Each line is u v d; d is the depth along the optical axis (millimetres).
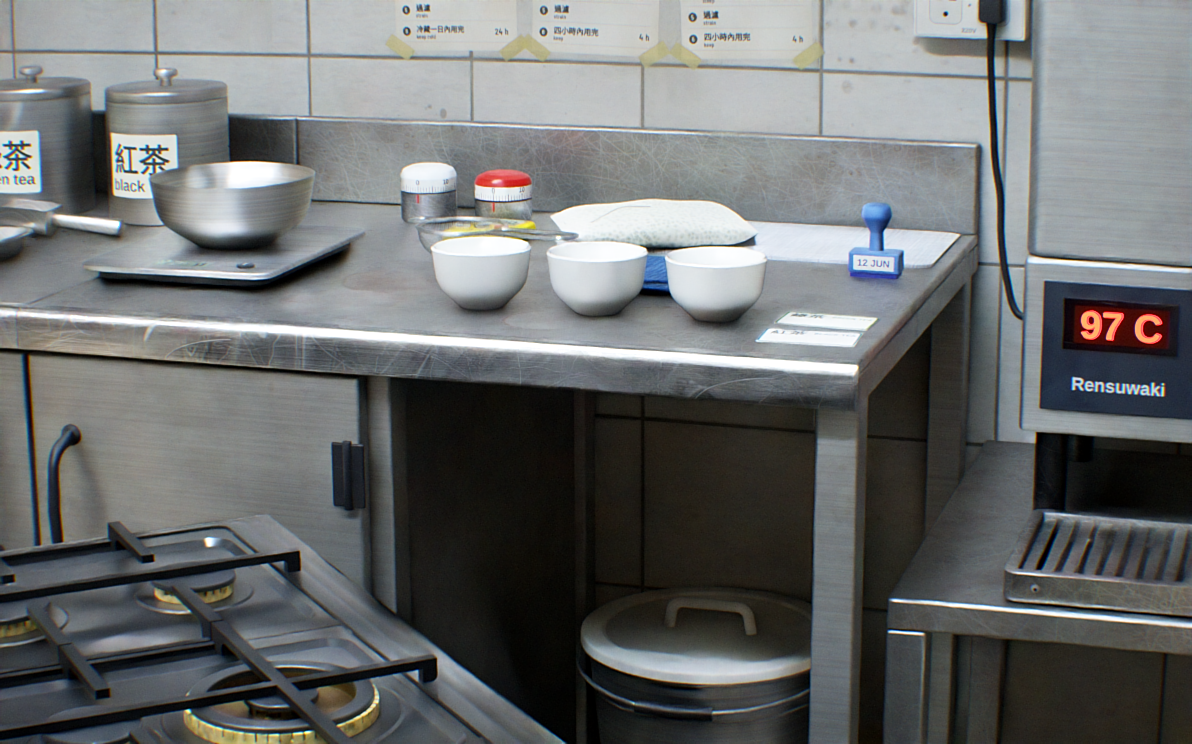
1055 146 2171
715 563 2735
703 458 2710
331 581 1907
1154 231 2160
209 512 2187
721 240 2441
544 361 2036
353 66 2733
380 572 2169
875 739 2723
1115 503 2357
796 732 2439
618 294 2121
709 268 2078
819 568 2036
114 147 2616
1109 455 2531
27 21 2853
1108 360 2198
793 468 2680
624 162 2639
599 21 2629
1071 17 2139
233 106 2793
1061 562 2160
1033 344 2221
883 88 2548
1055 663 2635
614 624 2517
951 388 2538
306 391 2127
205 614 1775
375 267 2371
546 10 2645
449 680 1691
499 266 2139
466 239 2214
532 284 2283
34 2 2845
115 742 1552
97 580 1852
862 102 2559
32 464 2242
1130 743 2629
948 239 2495
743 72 2592
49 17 2843
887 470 2645
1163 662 2598
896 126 2553
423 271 2349
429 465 2265
